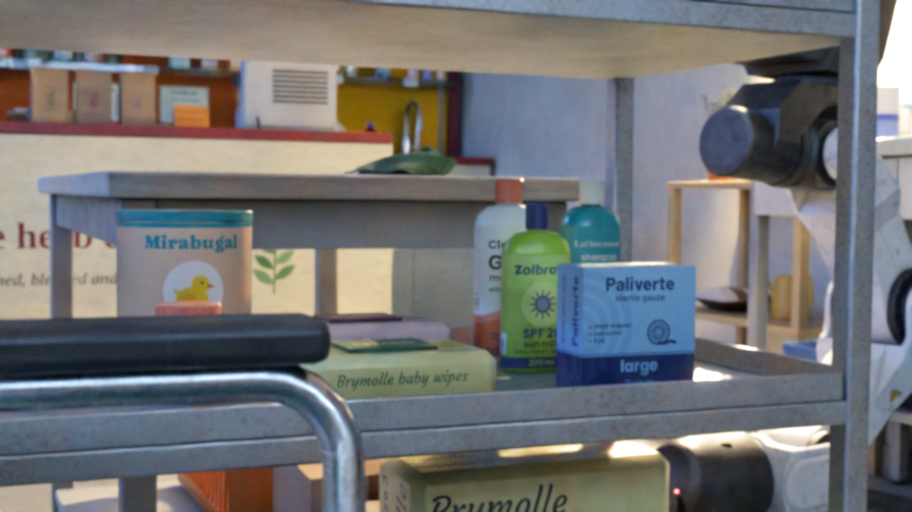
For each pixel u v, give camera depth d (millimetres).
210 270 1147
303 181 1456
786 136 1970
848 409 1106
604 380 1123
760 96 2021
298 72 3993
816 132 2024
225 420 896
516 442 985
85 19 1024
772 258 3785
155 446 879
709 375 1250
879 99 2623
